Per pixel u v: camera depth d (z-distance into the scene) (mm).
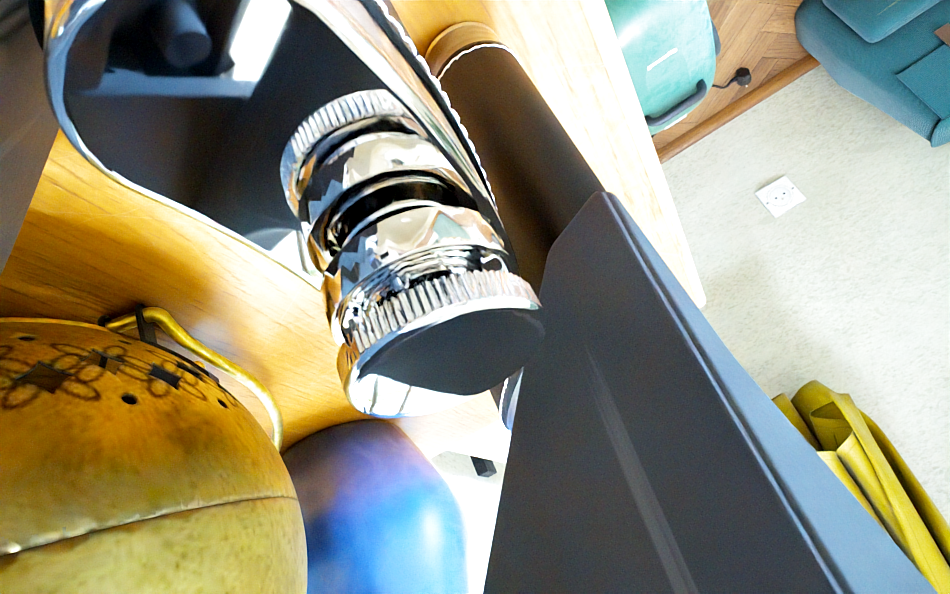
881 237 1349
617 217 73
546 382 76
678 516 54
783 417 56
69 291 169
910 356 1250
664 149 1651
